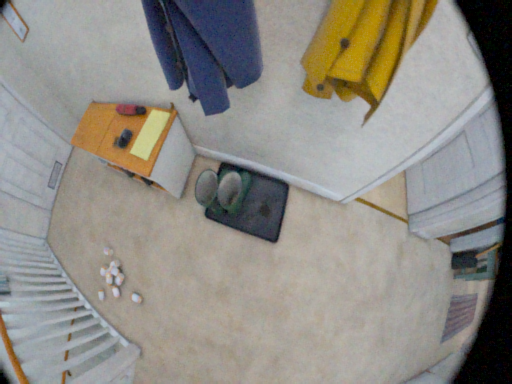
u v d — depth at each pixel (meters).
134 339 0.886
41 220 1.085
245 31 0.287
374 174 0.639
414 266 0.801
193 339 0.887
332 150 0.663
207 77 0.368
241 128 0.802
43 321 0.408
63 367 0.290
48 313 0.983
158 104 0.826
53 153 1.169
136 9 0.328
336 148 0.639
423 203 0.741
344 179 0.811
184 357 0.847
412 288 0.749
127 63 0.570
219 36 0.276
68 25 0.317
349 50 0.177
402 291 0.772
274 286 0.952
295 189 1.106
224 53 0.314
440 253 0.736
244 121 0.745
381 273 0.862
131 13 0.340
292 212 1.067
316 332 0.828
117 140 0.789
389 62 0.140
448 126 0.184
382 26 0.114
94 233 1.136
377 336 0.714
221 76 0.386
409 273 0.798
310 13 0.255
